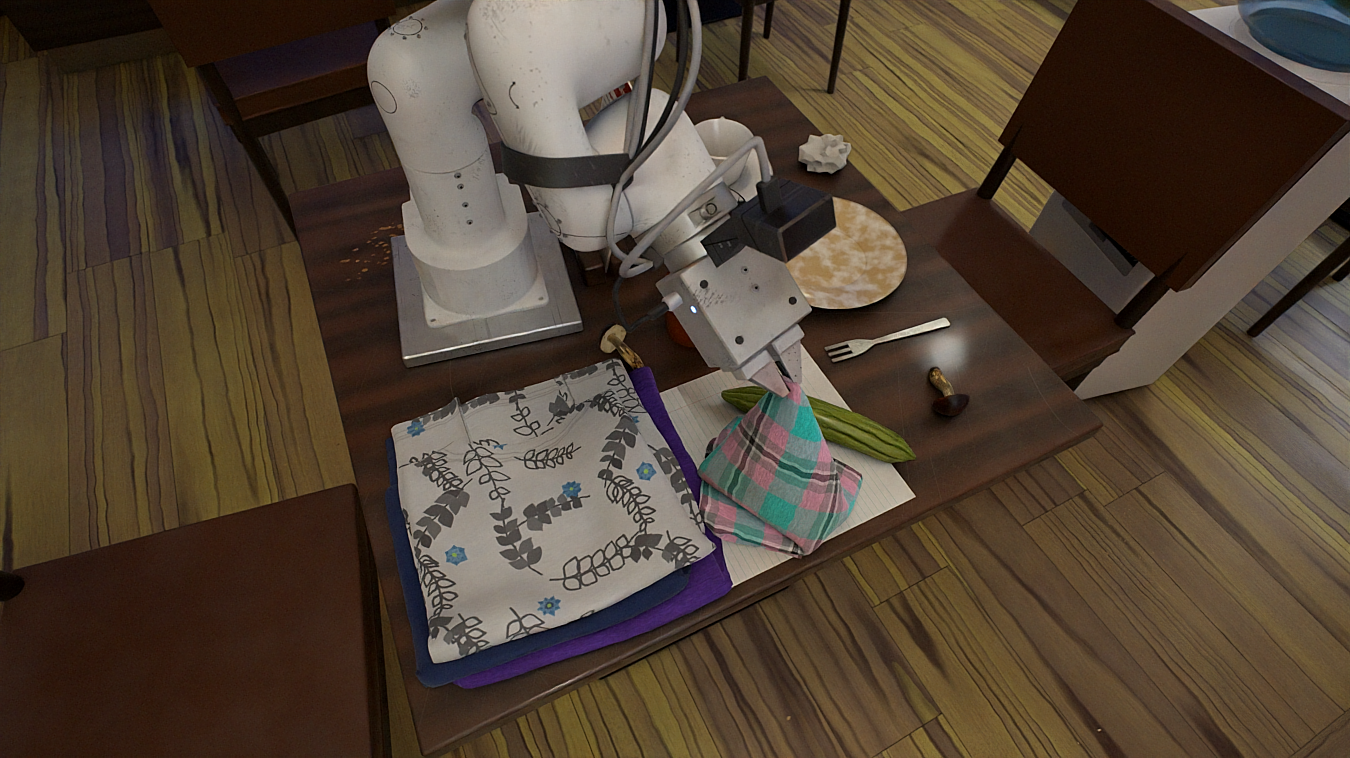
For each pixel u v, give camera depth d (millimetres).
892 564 1380
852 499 625
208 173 2003
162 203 1924
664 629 569
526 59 380
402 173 893
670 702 1220
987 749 1192
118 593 851
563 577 566
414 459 639
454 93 556
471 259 678
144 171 2000
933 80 2405
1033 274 1221
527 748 1172
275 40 1387
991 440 685
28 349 1621
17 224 1859
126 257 1802
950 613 1327
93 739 759
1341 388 1673
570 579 564
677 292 492
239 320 1690
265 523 909
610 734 1188
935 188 2064
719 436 666
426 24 538
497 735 1182
